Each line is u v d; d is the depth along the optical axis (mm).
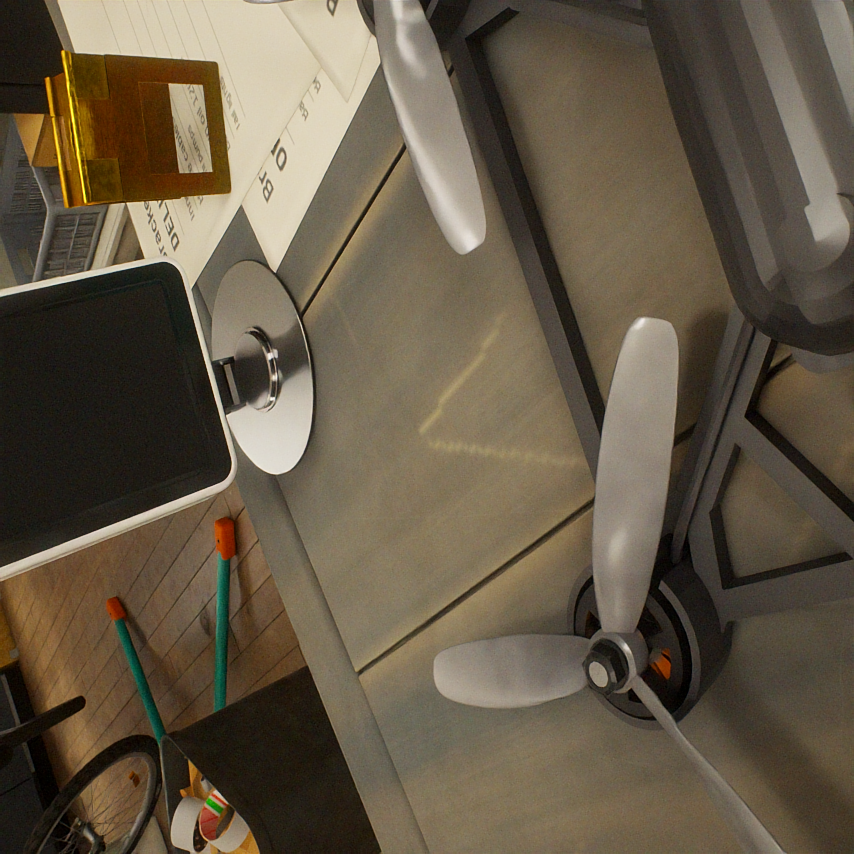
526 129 188
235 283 294
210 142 277
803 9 102
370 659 279
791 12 103
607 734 205
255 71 262
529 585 216
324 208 250
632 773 202
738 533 168
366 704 289
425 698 260
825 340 114
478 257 207
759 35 105
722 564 168
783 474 152
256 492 316
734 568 170
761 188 109
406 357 235
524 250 187
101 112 248
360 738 293
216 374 292
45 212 2449
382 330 241
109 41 335
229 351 307
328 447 273
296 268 267
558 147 183
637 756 200
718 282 161
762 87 106
